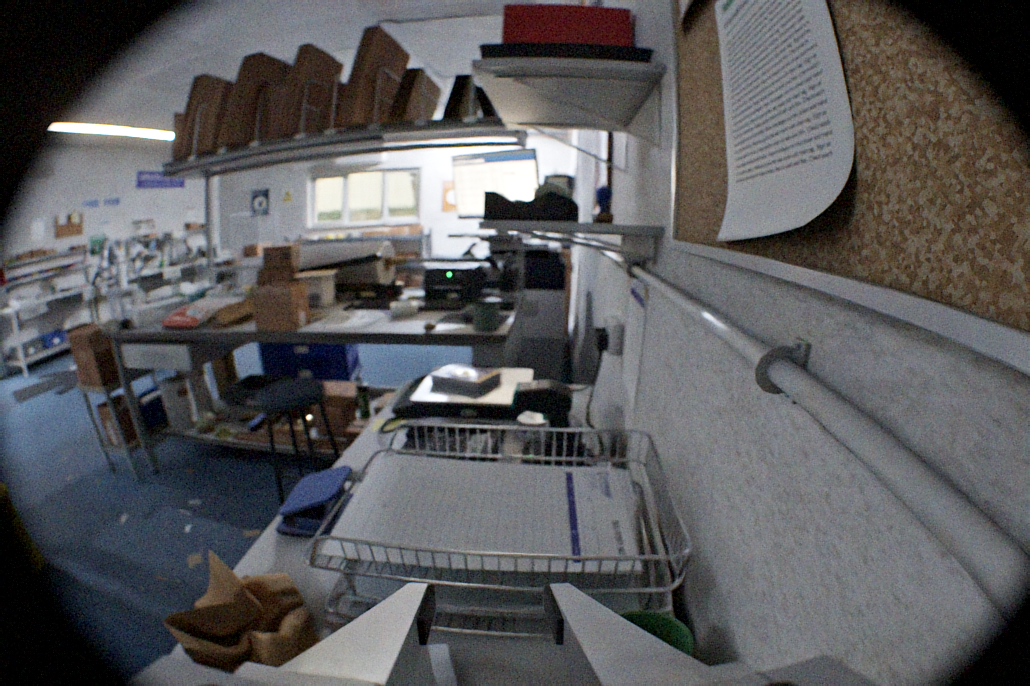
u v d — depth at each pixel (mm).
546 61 620
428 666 370
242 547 1527
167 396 1944
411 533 455
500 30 2851
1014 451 107
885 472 159
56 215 3601
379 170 7197
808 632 219
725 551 392
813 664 53
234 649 319
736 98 331
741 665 69
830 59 179
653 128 764
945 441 148
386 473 571
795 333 302
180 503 1731
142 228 5425
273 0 1788
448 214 7355
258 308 1512
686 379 589
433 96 1901
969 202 117
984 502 117
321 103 1870
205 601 367
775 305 335
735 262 372
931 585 133
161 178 5537
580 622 110
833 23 163
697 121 462
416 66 3667
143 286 5704
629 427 1019
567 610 120
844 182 196
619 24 830
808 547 250
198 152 1842
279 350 2875
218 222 7420
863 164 184
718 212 425
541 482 566
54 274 3810
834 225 223
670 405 666
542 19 829
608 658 85
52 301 3848
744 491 372
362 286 2117
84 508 1495
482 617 447
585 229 723
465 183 2112
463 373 1281
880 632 154
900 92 136
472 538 454
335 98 1702
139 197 5171
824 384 244
